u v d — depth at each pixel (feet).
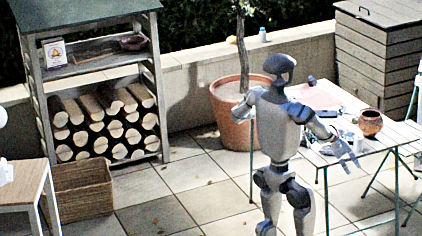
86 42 15.693
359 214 13.978
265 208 11.466
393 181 15.009
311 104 13.095
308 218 10.786
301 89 13.743
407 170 15.386
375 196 14.526
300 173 15.527
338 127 12.225
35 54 14.051
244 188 15.108
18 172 11.134
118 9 14.397
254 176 11.188
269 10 19.147
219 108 16.031
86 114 15.702
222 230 13.760
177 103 17.397
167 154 16.207
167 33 18.147
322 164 11.117
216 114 16.398
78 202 14.121
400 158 14.535
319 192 14.786
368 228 12.188
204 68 17.326
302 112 9.910
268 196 11.308
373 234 13.358
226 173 15.730
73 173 15.055
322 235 13.427
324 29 18.534
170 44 18.269
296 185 10.619
